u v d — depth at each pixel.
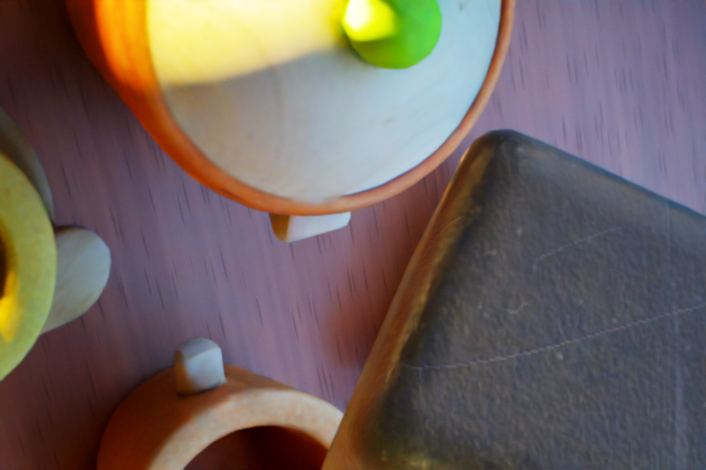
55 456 0.325
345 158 0.248
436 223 0.091
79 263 0.295
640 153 0.374
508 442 0.087
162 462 0.293
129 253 0.318
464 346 0.088
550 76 0.354
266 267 0.334
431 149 0.263
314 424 0.306
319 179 0.251
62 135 0.303
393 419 0.086
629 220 0.091
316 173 0.249
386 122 0.245
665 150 0.377
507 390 0.087
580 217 0.091
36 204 0.268
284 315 0.341
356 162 0.250
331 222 0.282
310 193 0.255
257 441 0.335
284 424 0.303
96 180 0.309
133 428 0.309
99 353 0.322
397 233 0.348
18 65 0.294
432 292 0.089
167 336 0.328
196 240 0.324
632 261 0.091
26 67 0.295
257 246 0.332
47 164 0.303
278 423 0.302
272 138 0.241
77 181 0.307
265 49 0.231
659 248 0.091
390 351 0.088
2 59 0.292
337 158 0.247
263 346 0.341
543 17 0.348
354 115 0.241
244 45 0.231
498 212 0.090
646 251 0.091
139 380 0.329
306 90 0.235
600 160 0.369
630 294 0.090
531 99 0.353
